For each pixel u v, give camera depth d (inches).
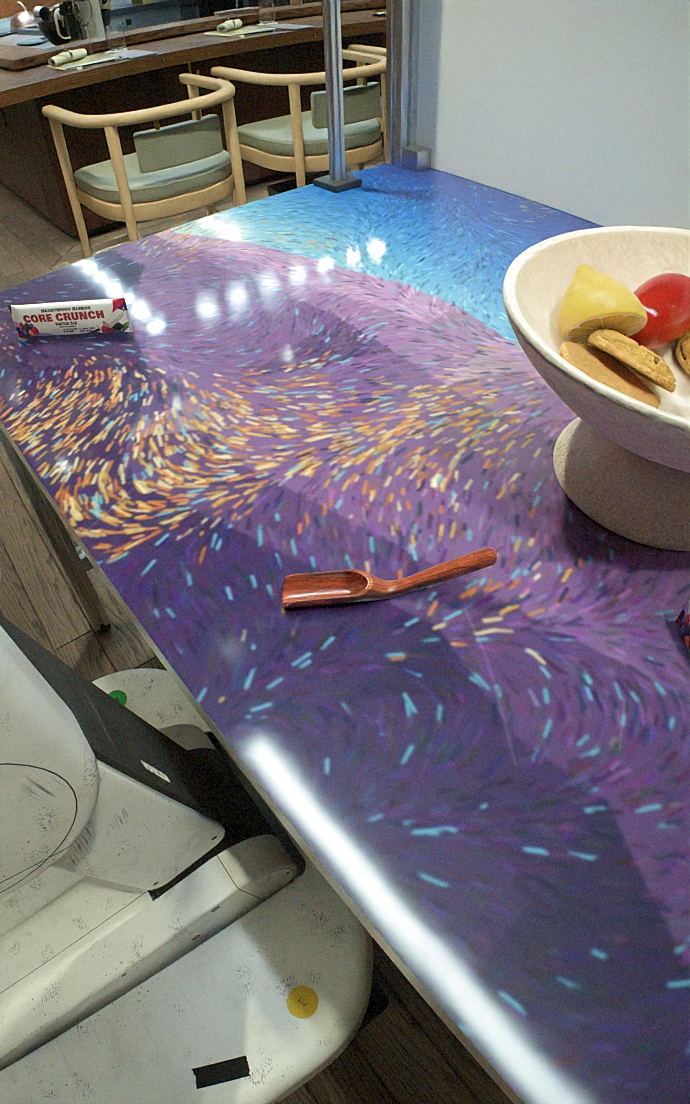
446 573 17.41
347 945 23.10
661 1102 9.64
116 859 18.87
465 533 19.47
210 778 25.52
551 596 17.69
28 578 56.59
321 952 22.98
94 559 19.73
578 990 11.17
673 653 16.15
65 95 93.08
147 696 31.07
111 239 109.64
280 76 78.69
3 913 25.79
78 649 51.14
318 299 30.02
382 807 14.07
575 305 17.53
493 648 16.69
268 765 14.91
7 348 29.08
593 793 13.87
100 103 96.91
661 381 16.78
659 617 16.95
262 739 15.37
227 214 38.67
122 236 110.14
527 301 18.43
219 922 23.56
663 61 27.43
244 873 22.63
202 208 116.84
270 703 16.02
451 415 23.41
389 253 33.24
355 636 17.23
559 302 19.69
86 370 27.09
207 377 26.01
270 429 23.42
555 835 13.32
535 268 19.06
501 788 14.16
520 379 24.77
